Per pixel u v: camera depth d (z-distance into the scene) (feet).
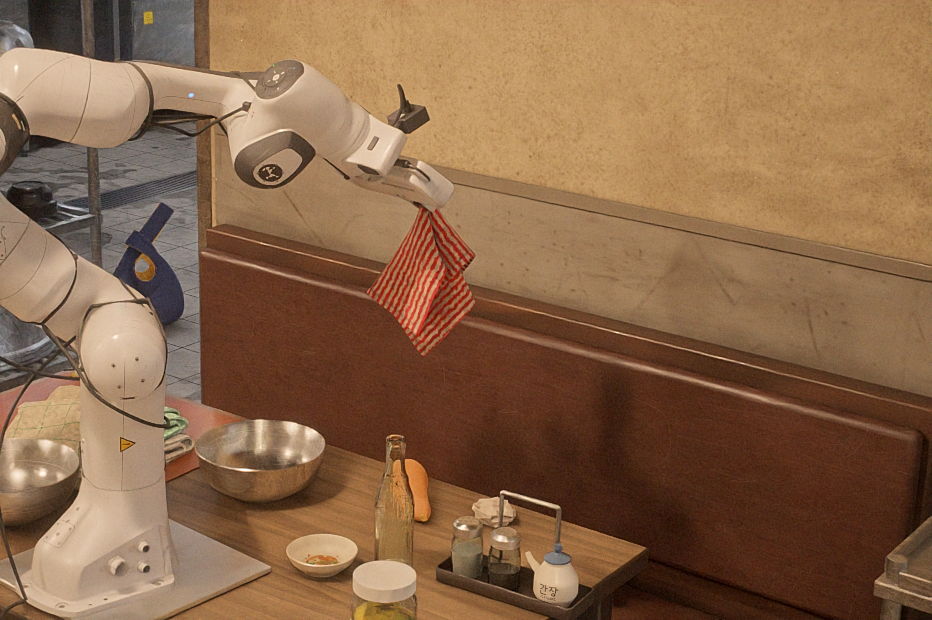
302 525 8.202
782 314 8.876
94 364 6.942
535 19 9.348
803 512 8.741
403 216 10.223
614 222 9.350
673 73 8.924
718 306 9.090
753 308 8.968
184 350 17.386
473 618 7.379
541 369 9.513
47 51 6.978
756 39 8.599
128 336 6.952
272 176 7.364
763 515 8.887
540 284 9.746
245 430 8.773
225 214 11.104
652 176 9.149
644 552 8.068
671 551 9.288
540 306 9.667
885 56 8.222
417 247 7.858
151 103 7.143
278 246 10.656
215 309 10.942
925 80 8.133
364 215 10.403
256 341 10.791
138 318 7.094
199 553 7.820
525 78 9.480
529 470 9.737
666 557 9.317
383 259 10.398
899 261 8.408
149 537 7.430
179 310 18.060
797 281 8.779
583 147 9.364
